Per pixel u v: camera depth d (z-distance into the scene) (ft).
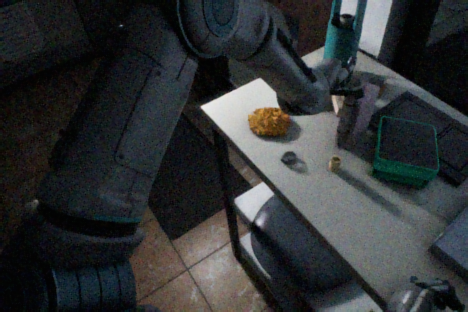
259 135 2.714
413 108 2.717
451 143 2.462
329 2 3.481
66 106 7.775
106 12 9.139
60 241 0.821
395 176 2.348
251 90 3.077
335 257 2.119
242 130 2.763
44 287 0.810
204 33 0.981
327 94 2.002
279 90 1.790
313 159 2.518
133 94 0.912
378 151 2.268
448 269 1.931
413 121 2.489
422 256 1.996
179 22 0.934
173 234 5.498
